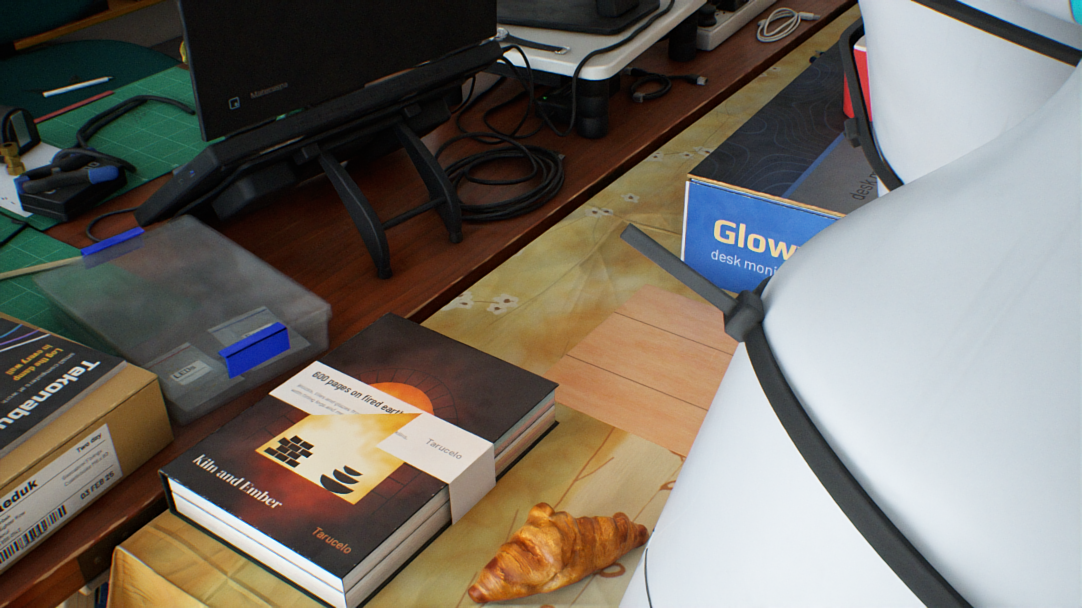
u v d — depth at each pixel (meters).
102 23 3.404
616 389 1.116
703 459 0.174
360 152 1.500
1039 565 0.126
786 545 0.149
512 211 1.379
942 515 0.132
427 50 1.290
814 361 0.149
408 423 0.999
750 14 1.958
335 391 1.039
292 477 0.942
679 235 1.371
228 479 0.941
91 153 1.429
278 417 1.009
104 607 1.847
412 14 1.249
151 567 0.926
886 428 0.137
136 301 1.239
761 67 1.822
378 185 1.471
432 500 0.929
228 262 1.312
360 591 0.882
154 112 1.667
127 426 0.983
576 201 1.448
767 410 0.156
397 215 1.403
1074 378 0.128
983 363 0.134
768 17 1.990
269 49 1.129
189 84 1.755
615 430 1.065
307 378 1.057
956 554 0.132
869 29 0.256
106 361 1.001
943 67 0.235
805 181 1.198
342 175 1.251
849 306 0.150
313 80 1.187
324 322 1.206
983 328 0.136
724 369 1.142
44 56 2.444
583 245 1.352
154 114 1.661
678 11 1.685
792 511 0.149
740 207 1.200
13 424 0.930
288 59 1.151
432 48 1.295
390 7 1.221
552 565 0.871
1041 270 0.137
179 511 0.975
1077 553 0.125
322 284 1.270
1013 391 0.131
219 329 1.182
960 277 0.142
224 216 1.293
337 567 0.857
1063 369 0.129
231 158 1.137
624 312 1.230
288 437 0.985
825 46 1.889
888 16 0.235
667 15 1.670
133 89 1.740
